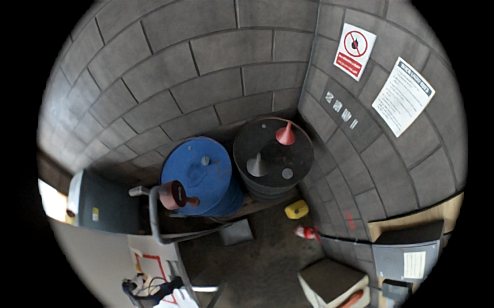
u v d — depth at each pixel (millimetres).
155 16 200
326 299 312
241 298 780
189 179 732
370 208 477
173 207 410
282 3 316
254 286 901
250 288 883
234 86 734
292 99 990
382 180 396
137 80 417
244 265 1086
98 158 592
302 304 628
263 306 684
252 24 416
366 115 441
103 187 652
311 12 357
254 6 324
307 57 655
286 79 794
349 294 247
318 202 1147
